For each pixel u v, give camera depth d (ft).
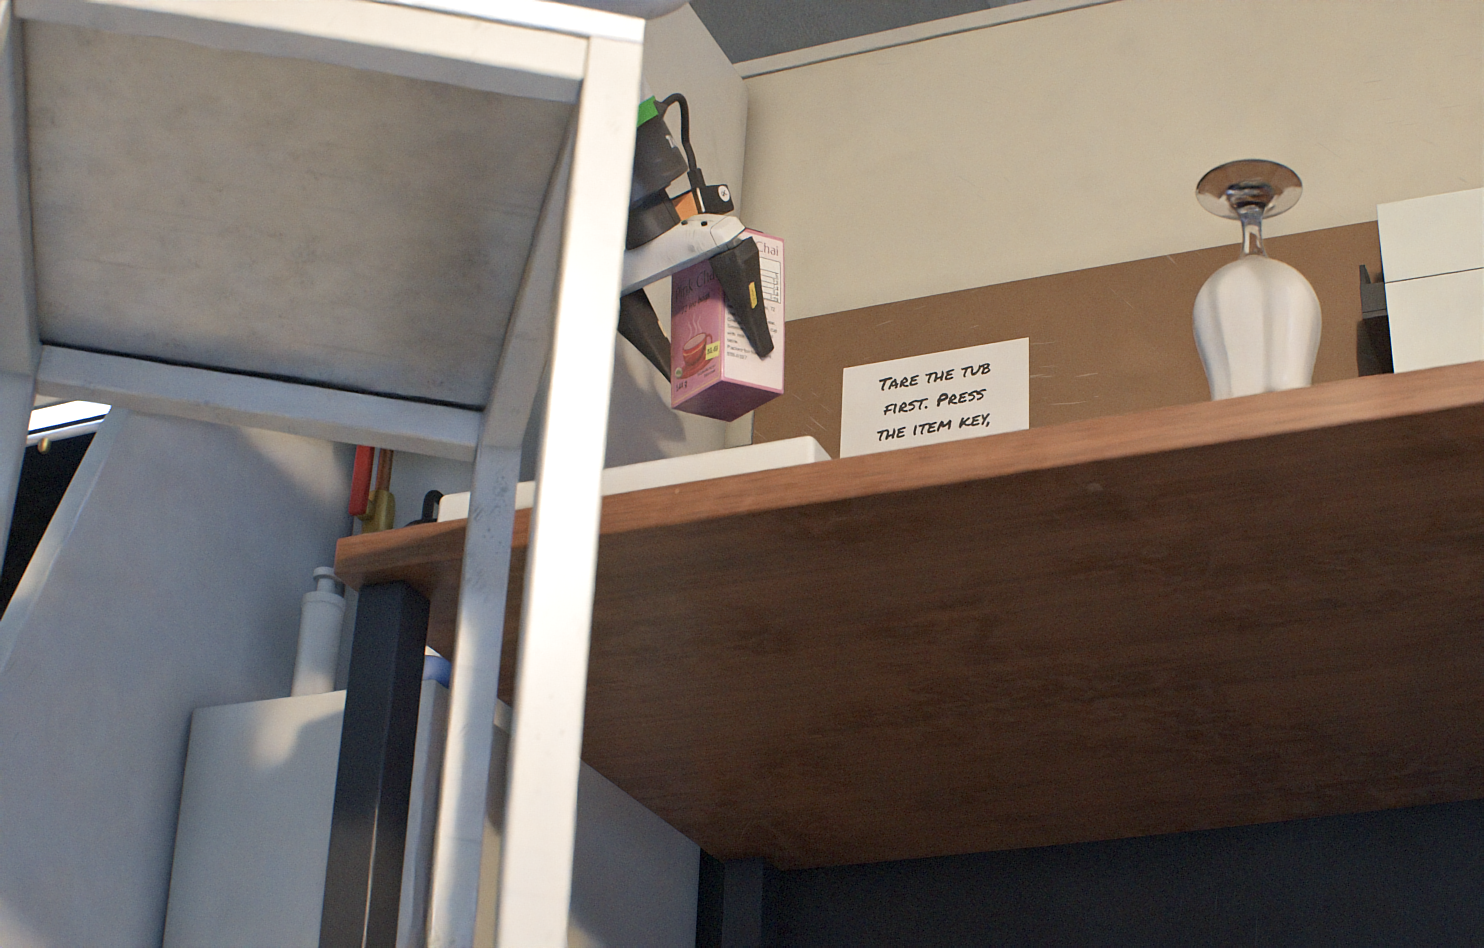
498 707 6.706
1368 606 5.386
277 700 6.167
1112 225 7.890
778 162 8.529
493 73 3.665
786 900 7.323
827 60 8.655
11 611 5.704
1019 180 8.106
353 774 5.195
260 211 4.183
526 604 3.318
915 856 7.114
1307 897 6.724
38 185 4.098
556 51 3.682
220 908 5.956
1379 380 4.610
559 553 3.329
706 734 6.223
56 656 5.758
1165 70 8.080
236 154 4.017
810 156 8.486
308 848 5.931
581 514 3.364
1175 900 6.867
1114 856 6.994
